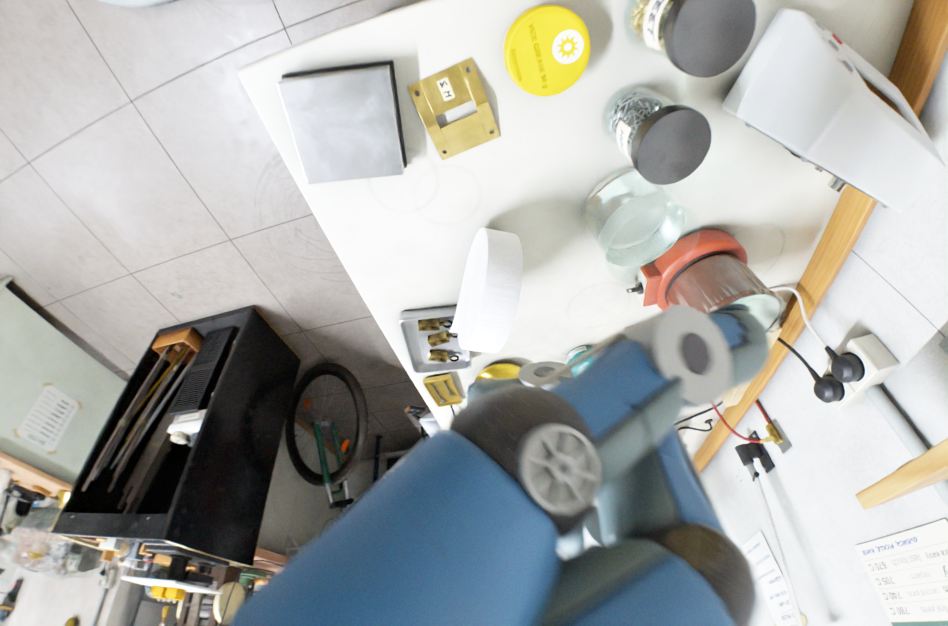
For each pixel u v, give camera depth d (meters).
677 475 0.094
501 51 0.298
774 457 0.684
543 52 0.275
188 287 1.600
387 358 2.053
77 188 1.202
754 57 0.286
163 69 0.974
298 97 0.291
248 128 1.138
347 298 1.713
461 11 0.275
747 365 0.103
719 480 0.945
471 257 0.430
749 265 0.493
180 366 1.858
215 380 1.736
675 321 0.097
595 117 0.342
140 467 1.420
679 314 0.098
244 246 1.468
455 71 0.306
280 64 0.292
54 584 1.883
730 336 0.106
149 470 1.408
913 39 0.261
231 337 1.792
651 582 0.060
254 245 1.469
